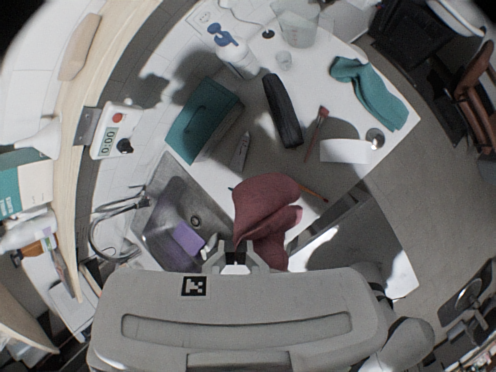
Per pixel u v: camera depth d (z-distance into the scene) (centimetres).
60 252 30.1
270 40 41.2
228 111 44.5
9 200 9.7
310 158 51.3
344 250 55.1
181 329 8.2
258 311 9.6
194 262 98.2
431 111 88.1
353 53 36.1
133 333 7.1
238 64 37.1
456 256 112.3
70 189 18.9
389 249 50.5
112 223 68.2
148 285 9.9
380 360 22.7
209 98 44.2
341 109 44.1
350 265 56.0
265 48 42.7
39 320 33.3
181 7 18.6
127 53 21.0
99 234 63.1
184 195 87.1
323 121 45.6
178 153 52.2
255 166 56.5
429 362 129.0
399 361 19.8
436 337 142.0
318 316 9.5
